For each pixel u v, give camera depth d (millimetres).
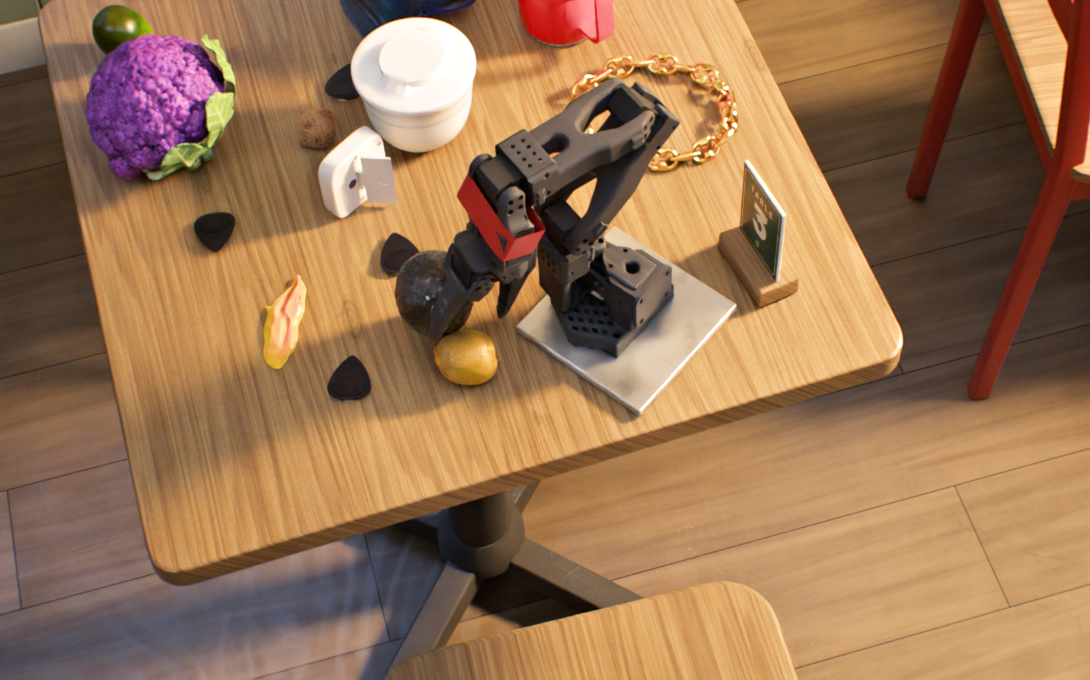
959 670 2342
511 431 1668
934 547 2441
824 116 2867
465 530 2326
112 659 2395
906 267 2699
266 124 1885
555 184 1541
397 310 1748
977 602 2394
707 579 2427
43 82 2969
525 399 1687
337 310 1751
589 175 1624
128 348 1735
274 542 1615
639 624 1886
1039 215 2273
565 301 1680
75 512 2520
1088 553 2428
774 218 1669
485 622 2405
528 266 1610
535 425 1671
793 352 1705
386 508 1630
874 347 1705
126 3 1989
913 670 2345
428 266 1655
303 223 1811
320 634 2404
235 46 1947
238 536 1618
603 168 1606
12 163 2875
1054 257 2699
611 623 1888
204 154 1851
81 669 2389
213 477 1653
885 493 2489
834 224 1786
